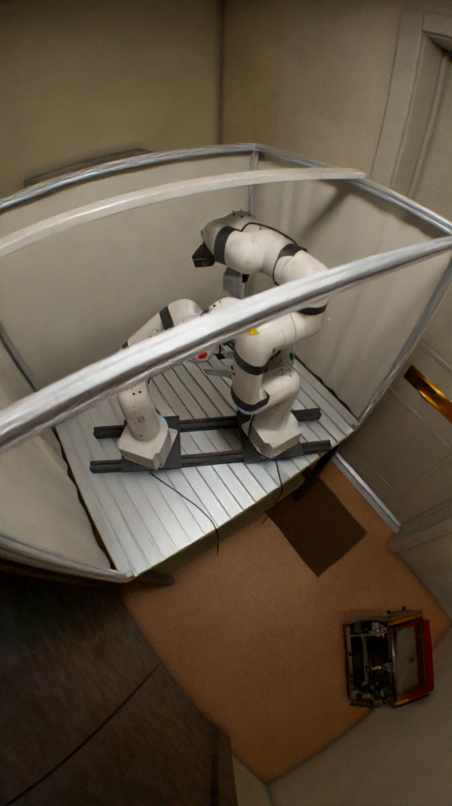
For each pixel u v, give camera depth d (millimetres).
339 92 611
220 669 1165
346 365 969
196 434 971
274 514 1653
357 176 552
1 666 331
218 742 791
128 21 519
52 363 954
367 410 929
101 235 749
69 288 813
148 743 497
